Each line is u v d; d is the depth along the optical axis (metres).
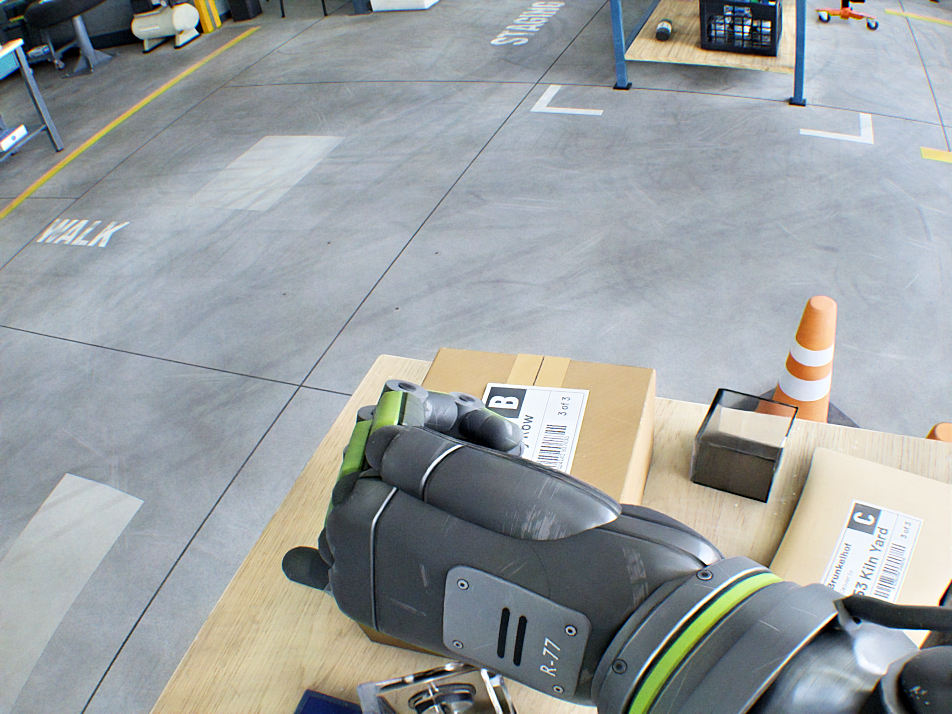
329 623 0.710
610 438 0.656
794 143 2.842
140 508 1.951
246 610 0.729
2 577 1.816
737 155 2.814
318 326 2.393
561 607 0.184
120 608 1.722
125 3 5.057
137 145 3.705
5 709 1.501
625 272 2.383
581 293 2.338
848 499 0.705
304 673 0.672
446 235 2.653
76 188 3.469
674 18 3.521
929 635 0.193
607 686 0.170
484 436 0.251
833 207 2.506
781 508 0.734
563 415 0.681
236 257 2.748
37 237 3.172
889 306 2.122
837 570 0.648
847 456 0.751
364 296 2.469
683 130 2.998
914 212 2.438
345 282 2.538
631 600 0.179
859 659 0.147
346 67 3.994
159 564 1.811
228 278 2.658
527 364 0.733
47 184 3.594
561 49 3.783
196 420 2.166
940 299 2.113
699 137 2.943
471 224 2.682
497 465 0.203
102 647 1.640
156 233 2.979
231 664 0.685
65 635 1.670
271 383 2.235
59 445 2.166
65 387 2.361
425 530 0.204
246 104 3.831
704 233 2.479
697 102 3.173
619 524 0.192
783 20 3.421
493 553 0.197
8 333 2.650
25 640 1.660
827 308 1.512
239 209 3.002
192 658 0.693
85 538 1.893
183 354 2.390
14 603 1.749
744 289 2.257
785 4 3.613
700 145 2.896
